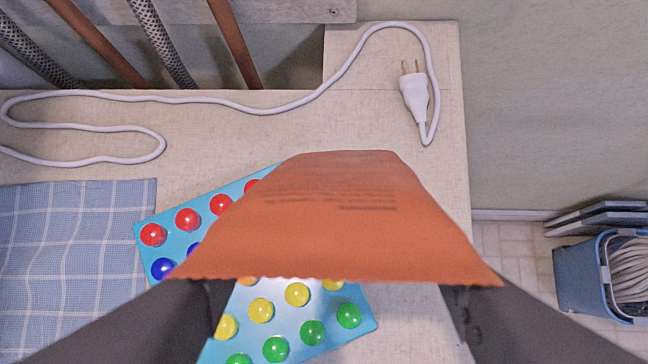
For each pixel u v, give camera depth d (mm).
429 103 350
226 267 96
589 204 1044
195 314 99
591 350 74
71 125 359
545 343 76
